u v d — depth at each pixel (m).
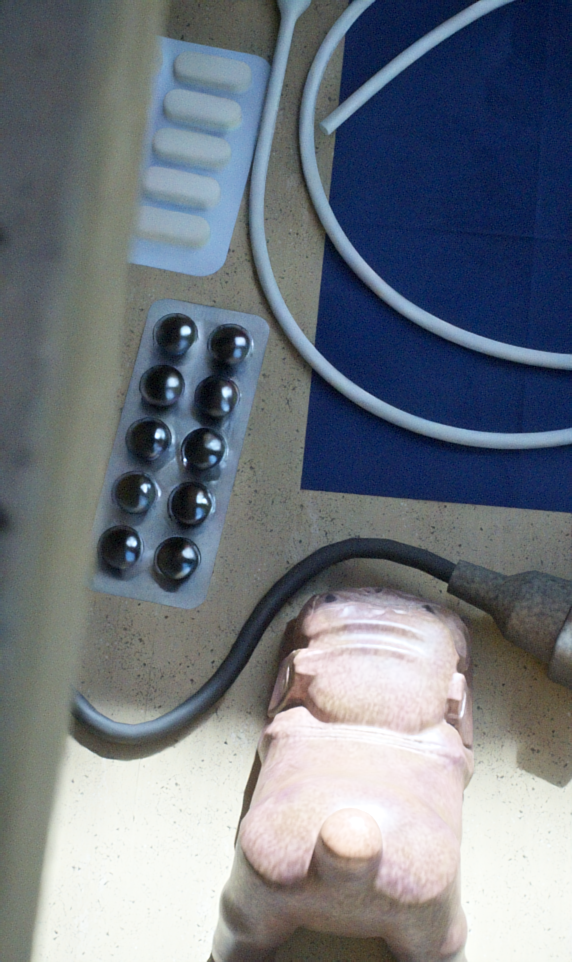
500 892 0.673
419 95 0.771
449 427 0.722
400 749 0.650
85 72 0.120
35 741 0.111
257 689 0.695
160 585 0.706
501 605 0.684
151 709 0.692
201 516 0.709
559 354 0.731
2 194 0.117
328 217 0.749
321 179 0.759
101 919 0.669
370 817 0.598
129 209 0.131
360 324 0.740
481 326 0.739
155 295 0.743
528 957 0.666
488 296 0.743
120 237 0.128
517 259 0.748
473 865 0.675
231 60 0.769
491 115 0.768
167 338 0.731
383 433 0.726
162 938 0.667
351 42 0.778
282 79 0.767
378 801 0.615
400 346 0.737
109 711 0.692
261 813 0.620
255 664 0.698
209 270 0.746
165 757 0.687
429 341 0.737
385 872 0.609
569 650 0.671
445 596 0.706
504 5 0.784
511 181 0.759
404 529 0.714
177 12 0.783
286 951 0.666
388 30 0.780
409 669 0.658
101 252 0.120
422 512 0.716
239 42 0.779
